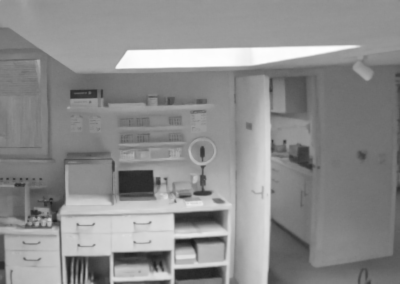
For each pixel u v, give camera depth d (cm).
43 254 343.4
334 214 402.4
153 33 119.0
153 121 412.7
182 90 416.0
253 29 113.6
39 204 408.6
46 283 341.1
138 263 361.0
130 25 103.2
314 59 262.9
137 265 356.5
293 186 491.8
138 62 317.8
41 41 133.3
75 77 418.6
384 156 405.2
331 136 409.5
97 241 347.2
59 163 411.8
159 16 90.9
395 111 408.8
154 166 410.2
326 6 80.1
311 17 93.8
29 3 74.6
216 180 408.0
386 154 406.5
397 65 413.0
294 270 397.4
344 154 407.6
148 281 353.2
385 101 411.4
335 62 311.7
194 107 390.7
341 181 405.2
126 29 110.1
